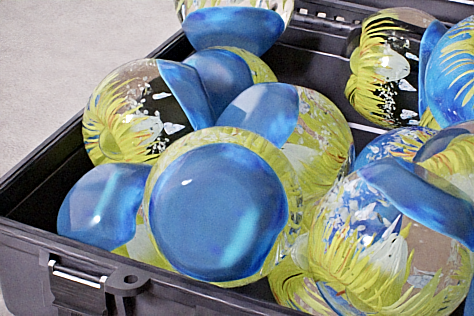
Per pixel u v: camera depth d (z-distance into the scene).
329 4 0.946
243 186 0.641
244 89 0.847
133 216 0.710
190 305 0.667
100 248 0.710
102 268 0.686
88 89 1.025
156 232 0.658
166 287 0.670
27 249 0.707
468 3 0.933
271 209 0.648
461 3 0.934
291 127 0.739
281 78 0.966
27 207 0.771
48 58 1.073
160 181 0.658
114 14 1.151
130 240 0.708
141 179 0.724
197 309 0.663
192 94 0.780
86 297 0.694
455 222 0.610
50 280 0.700
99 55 1.079
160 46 0.915
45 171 0.789
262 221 0.644
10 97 1.013
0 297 0.787
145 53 1.082
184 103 0.775
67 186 0.811
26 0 1.177
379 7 0.929
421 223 0.603
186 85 0.781
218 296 0.660
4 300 0.764
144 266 0.681
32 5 1.167
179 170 0.650
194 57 0.863
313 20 0.950
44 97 1.013
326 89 0.953
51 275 0.698
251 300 0.657
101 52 1.084
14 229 0.712
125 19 1.142
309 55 0.946
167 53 0.910
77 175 0.821
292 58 0.954
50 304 0.727
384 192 0.611
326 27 0.948
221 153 0.652
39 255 0.705
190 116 0.775
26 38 1.107
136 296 0.695
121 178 0.721
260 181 0.648
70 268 0.692
